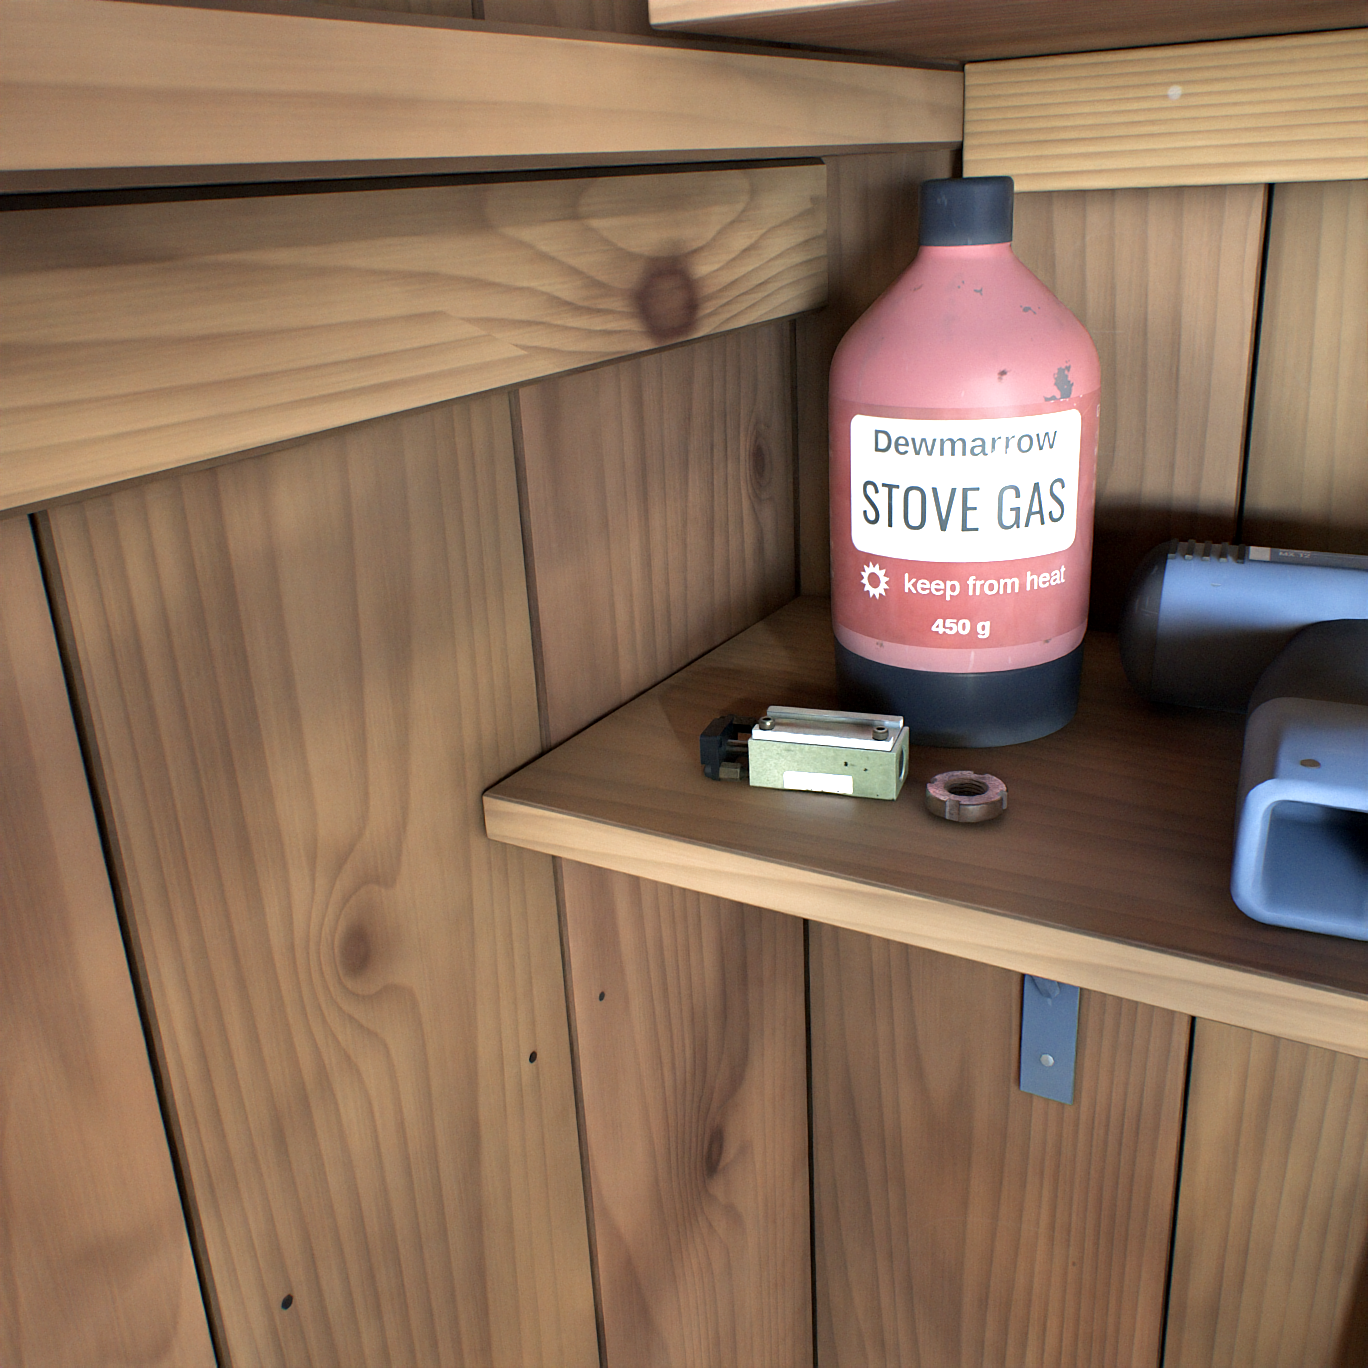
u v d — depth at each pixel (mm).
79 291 309
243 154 257
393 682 446
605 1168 609
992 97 552
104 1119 371
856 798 470
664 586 584
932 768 490
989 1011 720
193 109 246
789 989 759
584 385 514
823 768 471
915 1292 812
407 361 403
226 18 249
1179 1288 716
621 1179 623
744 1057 720
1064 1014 692
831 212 623
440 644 464
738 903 688
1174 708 531
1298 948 369
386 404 398
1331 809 413
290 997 426
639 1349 662
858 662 516
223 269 342
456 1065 505
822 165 614
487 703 491
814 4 338
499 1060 528
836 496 507
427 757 466
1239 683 496
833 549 519
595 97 347
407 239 396
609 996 592
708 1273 719
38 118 221
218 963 398
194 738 380
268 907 412
